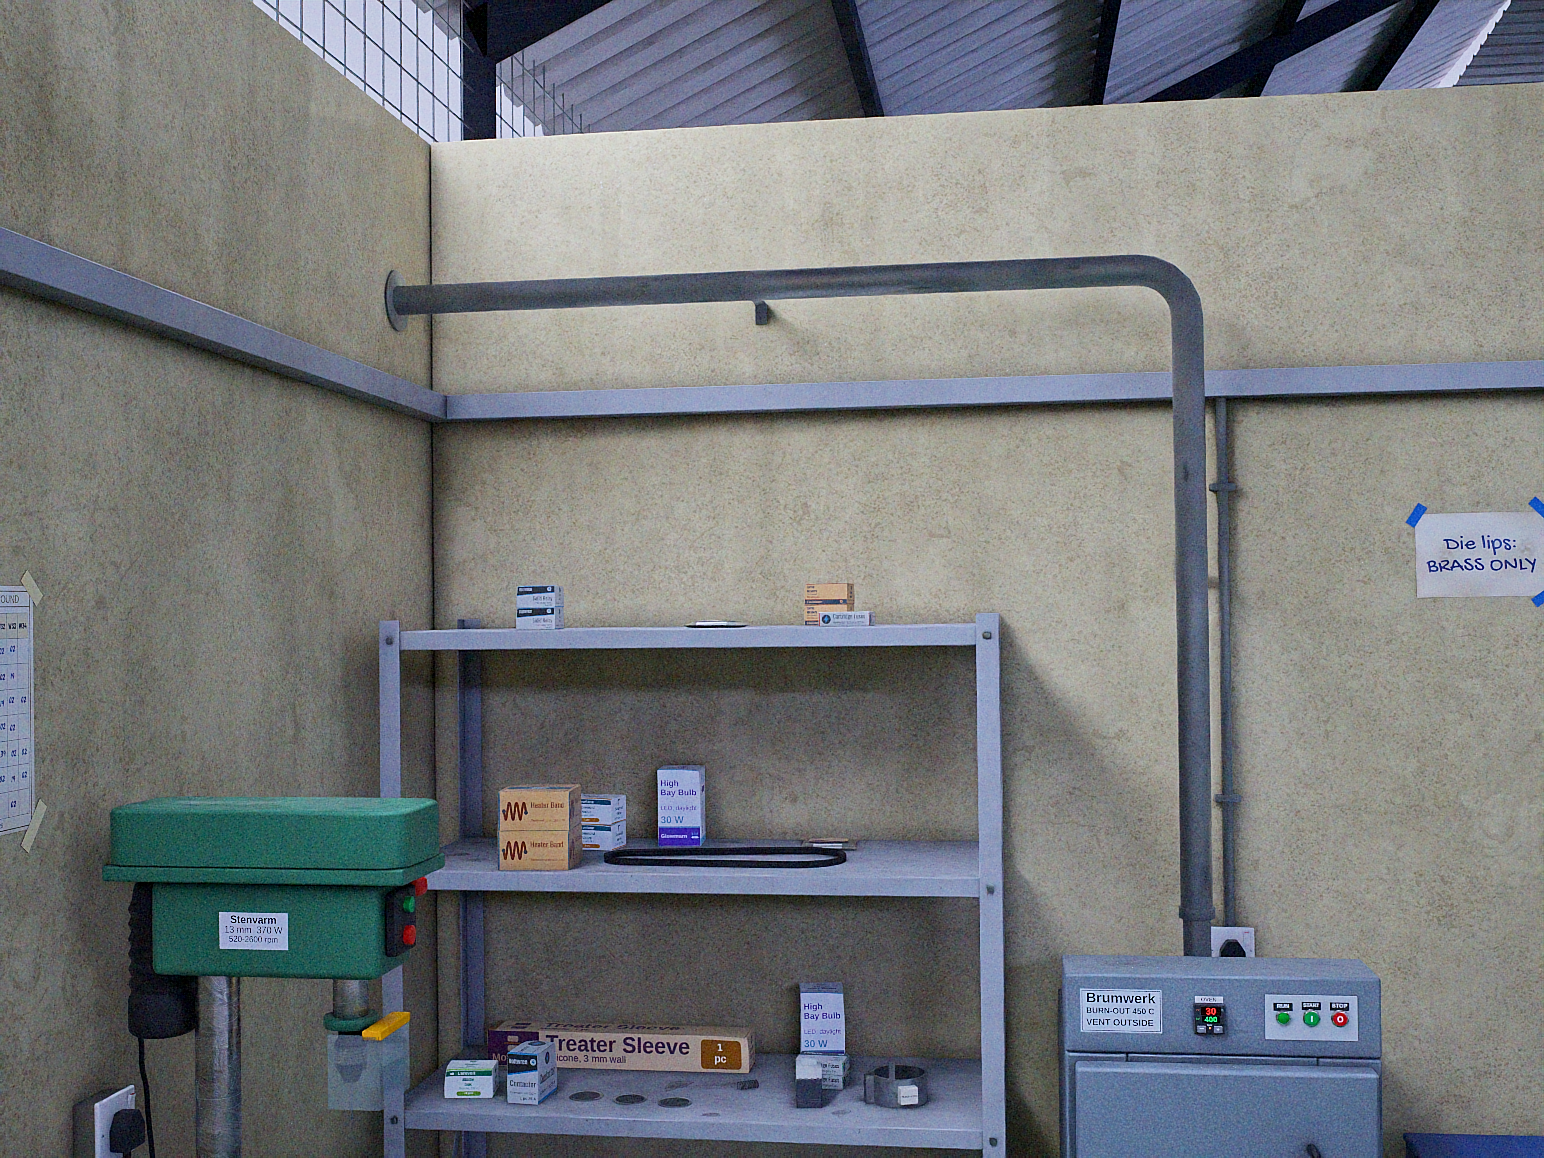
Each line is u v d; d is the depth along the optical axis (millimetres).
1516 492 3054
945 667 3205
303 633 2745
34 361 1991
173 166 2333
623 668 3300
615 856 3006
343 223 2934
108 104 2163
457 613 3353
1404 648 3079
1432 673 3071
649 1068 3113
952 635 2749
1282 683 3111
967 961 3190
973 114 3214
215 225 2456
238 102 2534
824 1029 3100
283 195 2690
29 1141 1954
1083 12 6255
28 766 1966
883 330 3233
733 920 3259
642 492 3300
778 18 4979
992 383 3150
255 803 2053
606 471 3311
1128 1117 2575
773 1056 3202
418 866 2000
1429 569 3074
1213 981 2607
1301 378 3065
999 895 2726
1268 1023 2592
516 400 3289
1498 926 3046
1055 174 3189
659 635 2822
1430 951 3063
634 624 3298
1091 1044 2634
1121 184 3170
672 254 3298
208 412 2427
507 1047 3155
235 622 2503
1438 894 3063
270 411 2633
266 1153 2576
